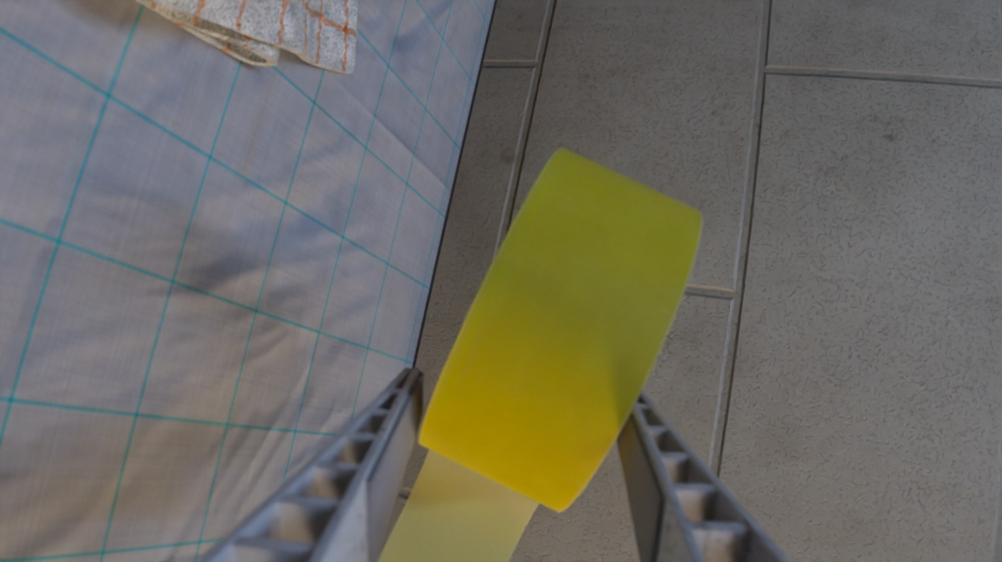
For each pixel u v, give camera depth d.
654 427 0.145
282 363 0.317
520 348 0.146
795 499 0.465
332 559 0.097
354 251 0.364
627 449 0.153
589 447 0.149
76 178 0.205
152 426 0.246
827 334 0.489
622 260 0.150
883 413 0.462
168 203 0.242
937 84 0.512
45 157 0.194
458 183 0.624
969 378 0.449
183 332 0.256
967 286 0.466
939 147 0.499
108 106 0.213
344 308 0.362
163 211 0.240
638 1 0.620
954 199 0.485
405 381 0.166
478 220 0.607
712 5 0.595
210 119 0.256
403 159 0.402
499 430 0.154
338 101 0.334
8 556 0.193
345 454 0.134
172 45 0.234
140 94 0.224
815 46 0.554
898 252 0.489
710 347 0.514
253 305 0.293
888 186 0.504
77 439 0.215
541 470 0.157
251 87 0.275
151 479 0.247
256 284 0.293
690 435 0.501
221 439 0.282
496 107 0.635
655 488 0.120
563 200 0.156
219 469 0.283
